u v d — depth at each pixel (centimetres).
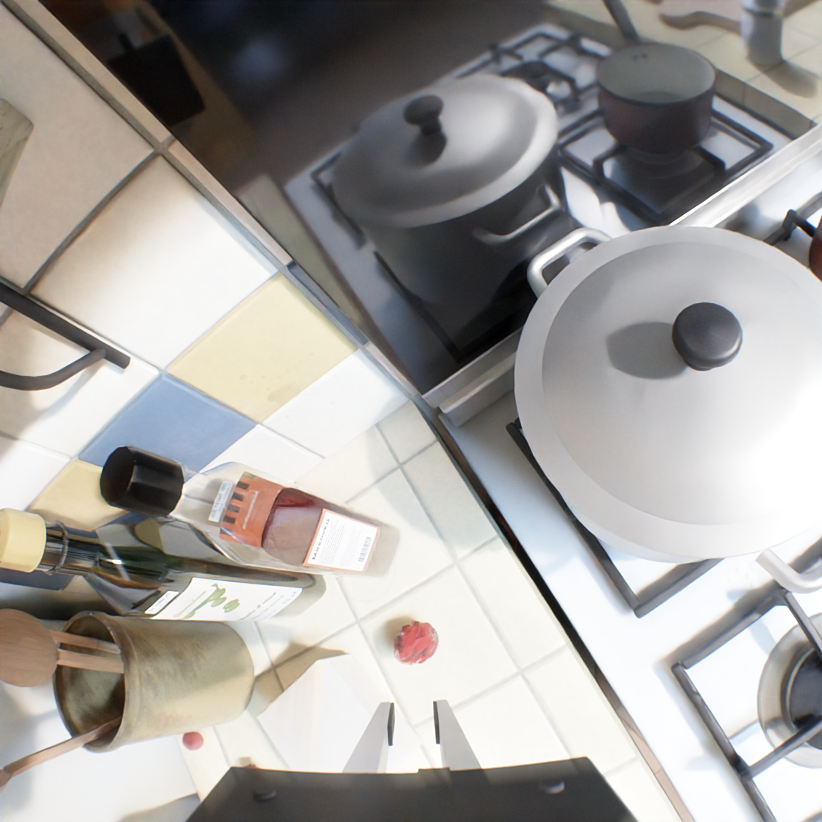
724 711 31.1
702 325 21.2
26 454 28.2
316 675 36.5
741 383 22.2
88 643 35.1
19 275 19.5
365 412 45.0
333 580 44.0
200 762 42.3
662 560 31.3
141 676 31.2
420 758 35.3
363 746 16.7
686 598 35.6
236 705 40.6
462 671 36.8
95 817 31.7
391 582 41.8
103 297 23.3
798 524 20.0
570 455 26.0
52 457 29.8
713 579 35.2
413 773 11.3
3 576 36.6
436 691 37.0
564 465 26.0
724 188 38.6
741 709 30.6
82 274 21.6
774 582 33.0
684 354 21.6
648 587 37.2
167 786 41.2
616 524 23.9
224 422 36.6
